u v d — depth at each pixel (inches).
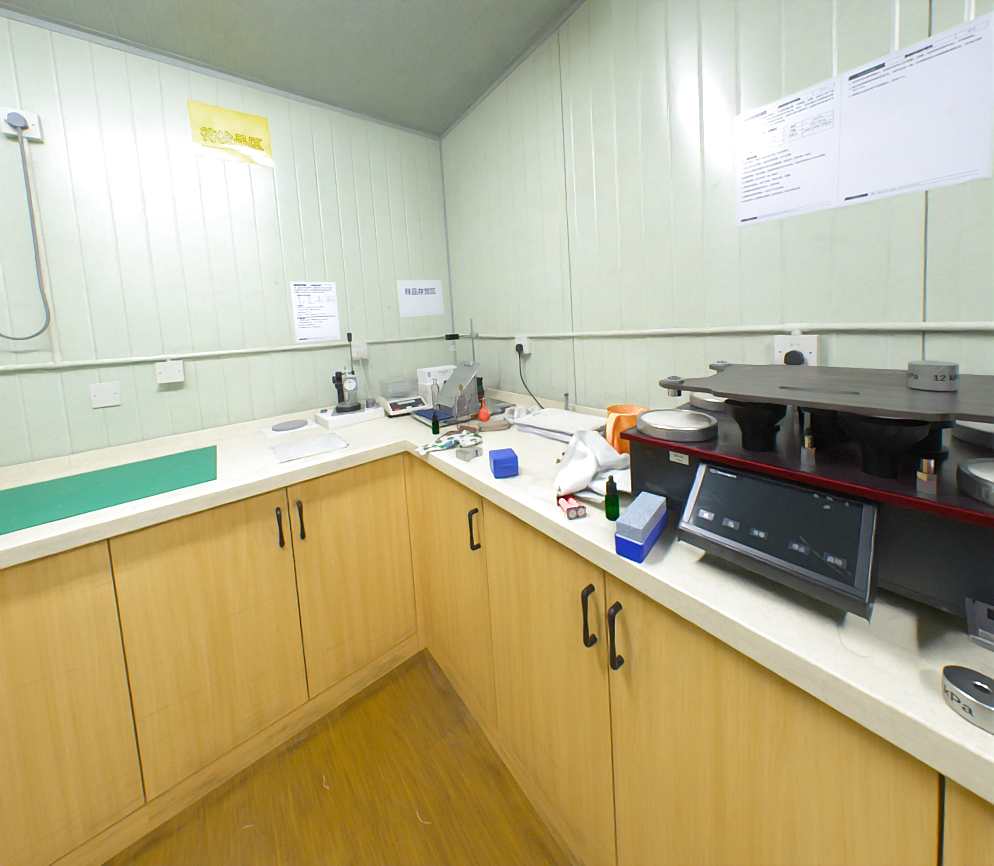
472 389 65.65
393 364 81.54
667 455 27.96
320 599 48.59
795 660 17.55
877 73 30.87
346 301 75.05
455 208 85.37
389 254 80.54
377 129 78.42
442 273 88.90
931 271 29.58
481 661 44.45
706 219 42.58
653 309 48.80
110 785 36.65
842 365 34.37
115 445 54.70
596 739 30.08
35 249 48.32
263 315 66.10
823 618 19.26
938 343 29.64
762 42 36.90
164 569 38.89
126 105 54.82
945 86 28.15
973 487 17.17
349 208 75.10
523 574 35.99
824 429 25.63
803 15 34.27
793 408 33.54
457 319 89.30
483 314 80.31
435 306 87.80
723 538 21.78
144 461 52.14
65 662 34.64
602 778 29.95
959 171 27.99
